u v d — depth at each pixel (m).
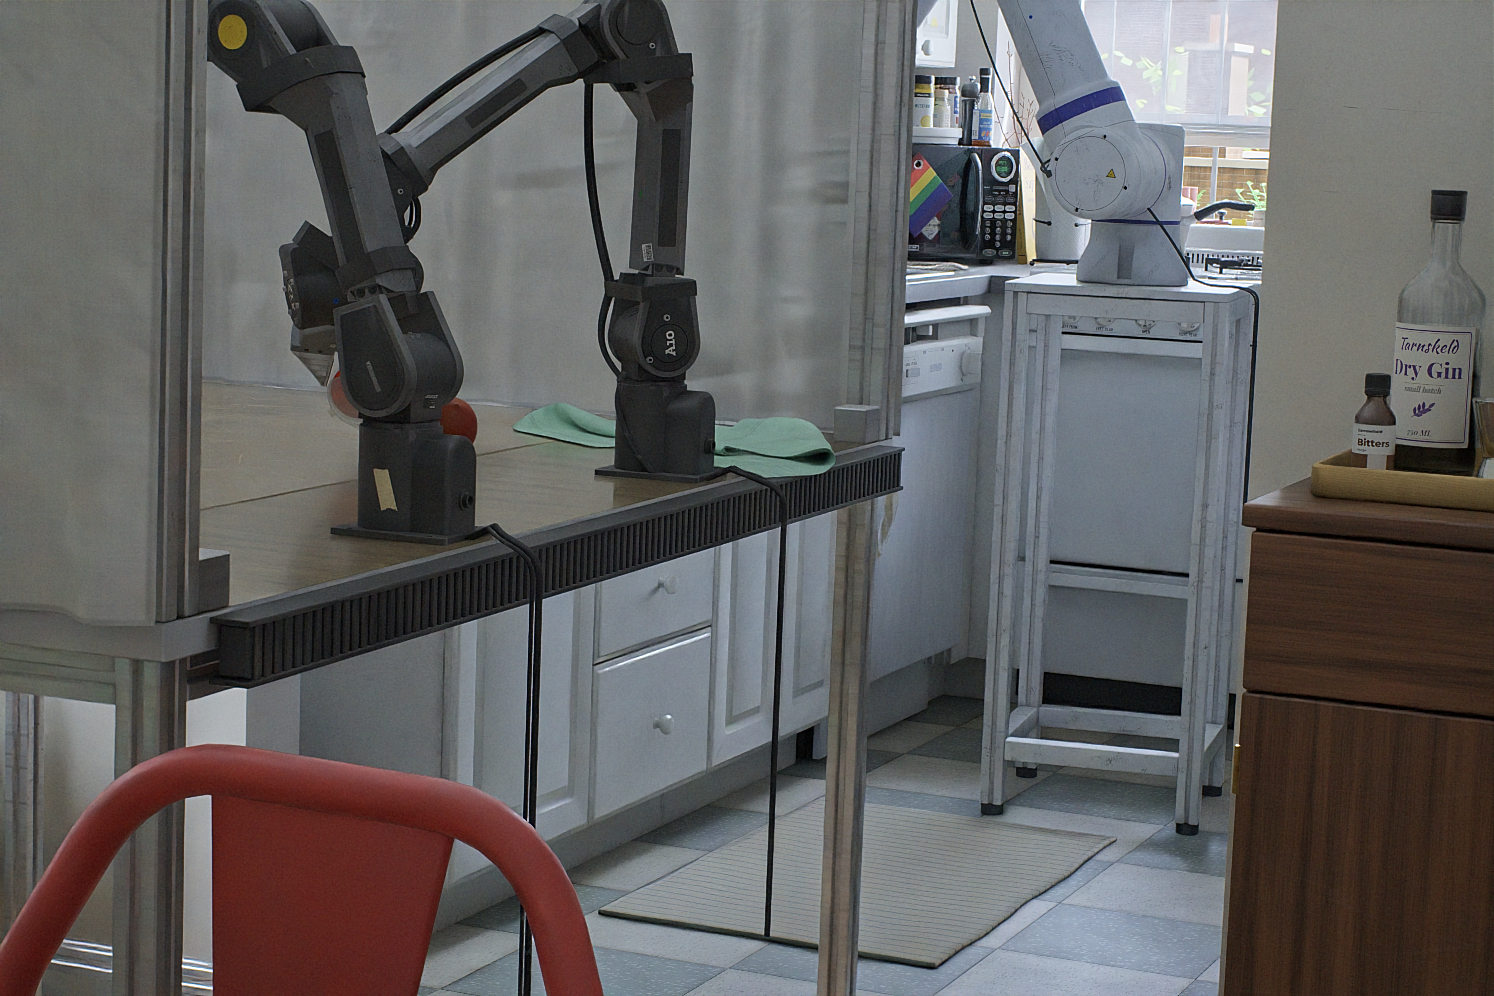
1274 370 3.027
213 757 1.532
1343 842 2.648
